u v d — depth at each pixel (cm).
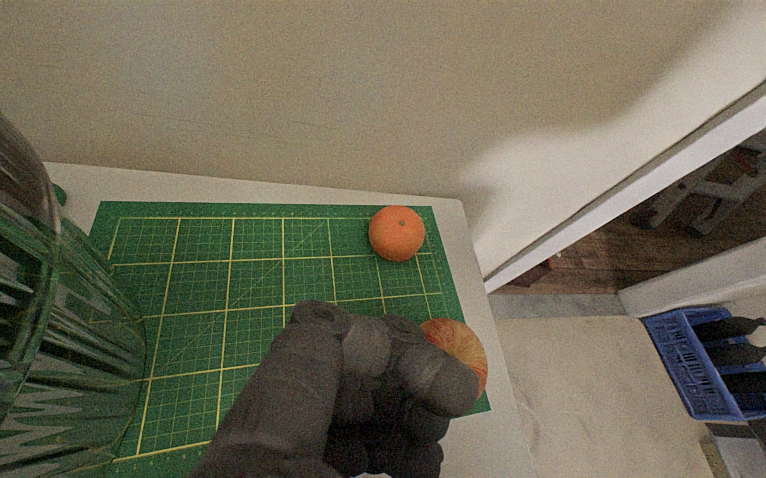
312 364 5.0
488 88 28.9
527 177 41.6
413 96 29.0
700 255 174.9
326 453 9.2
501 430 28.5
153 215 30.0
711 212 170.4
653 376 124.7
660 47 26.8
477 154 36.8
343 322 6.7
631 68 28.4
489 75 27.7
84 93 25.9
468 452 26.9
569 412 107.9
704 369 116.1
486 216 49.8
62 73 24.3
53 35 21.9
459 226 40.0
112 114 27.8
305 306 6.8
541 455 98.2
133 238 28.4
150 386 23.3
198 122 29.4
